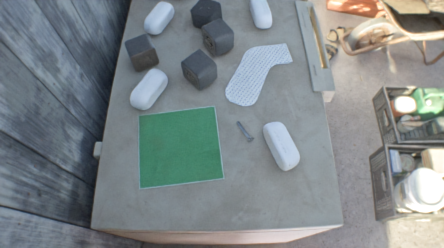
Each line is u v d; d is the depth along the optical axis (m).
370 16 2.276
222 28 0.959
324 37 2.186
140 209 0.794
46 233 0.687
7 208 0.581
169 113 0.924
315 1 2.369
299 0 1.158
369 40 2.030
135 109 0.934
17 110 0.598
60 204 0.766
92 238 0.950
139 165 0.849
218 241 1.253
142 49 0.922
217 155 0.863
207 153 0.865
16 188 0.588
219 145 0.876
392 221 1.577
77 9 0.867
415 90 1.808
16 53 0.592
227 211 0.793
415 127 1.839
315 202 0.801
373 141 1.802
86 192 0.932
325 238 1.548
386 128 1.748
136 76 0.991
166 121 0.912
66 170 0.812
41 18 0.680
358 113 1.892
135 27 1.094
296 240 1.547
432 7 1.741
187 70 0.910
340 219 0.778
